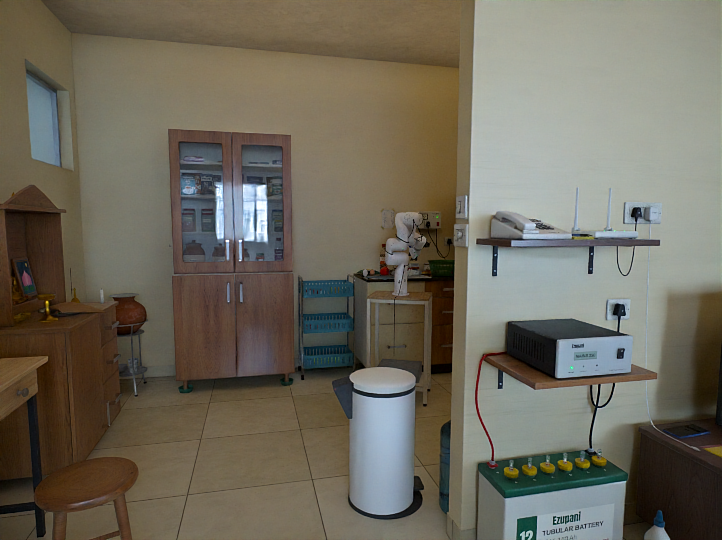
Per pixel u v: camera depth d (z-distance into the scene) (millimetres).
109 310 2836
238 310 3556
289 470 2434
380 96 4151
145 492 2227
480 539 1756
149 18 3300
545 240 1498
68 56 3492
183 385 3587
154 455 2588
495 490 1639
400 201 4291
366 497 2042
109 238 3751
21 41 2772
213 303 3507
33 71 3050
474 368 1754
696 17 1828
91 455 2586
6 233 2166
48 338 2191
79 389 2325
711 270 1972
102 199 3711
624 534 1933
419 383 3357
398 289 3390
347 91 4078
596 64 1746
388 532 1941
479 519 1761
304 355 4149
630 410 1945
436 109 4284
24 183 2772
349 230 4206
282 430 2913
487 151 1678
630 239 1606
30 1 2897
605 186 1808
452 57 4034
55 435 2240
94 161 3671
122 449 2657
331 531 1946
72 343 2248
